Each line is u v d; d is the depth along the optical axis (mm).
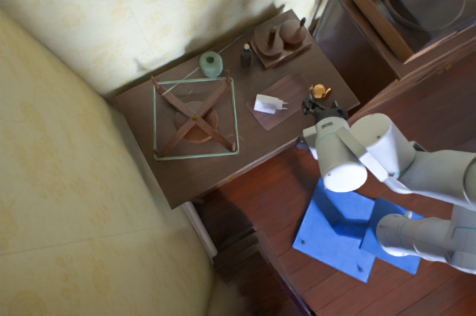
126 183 696
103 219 471
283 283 678
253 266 827
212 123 884
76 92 704
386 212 1030
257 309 484
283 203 1556
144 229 641
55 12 601
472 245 630
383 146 537
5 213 276
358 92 1200
